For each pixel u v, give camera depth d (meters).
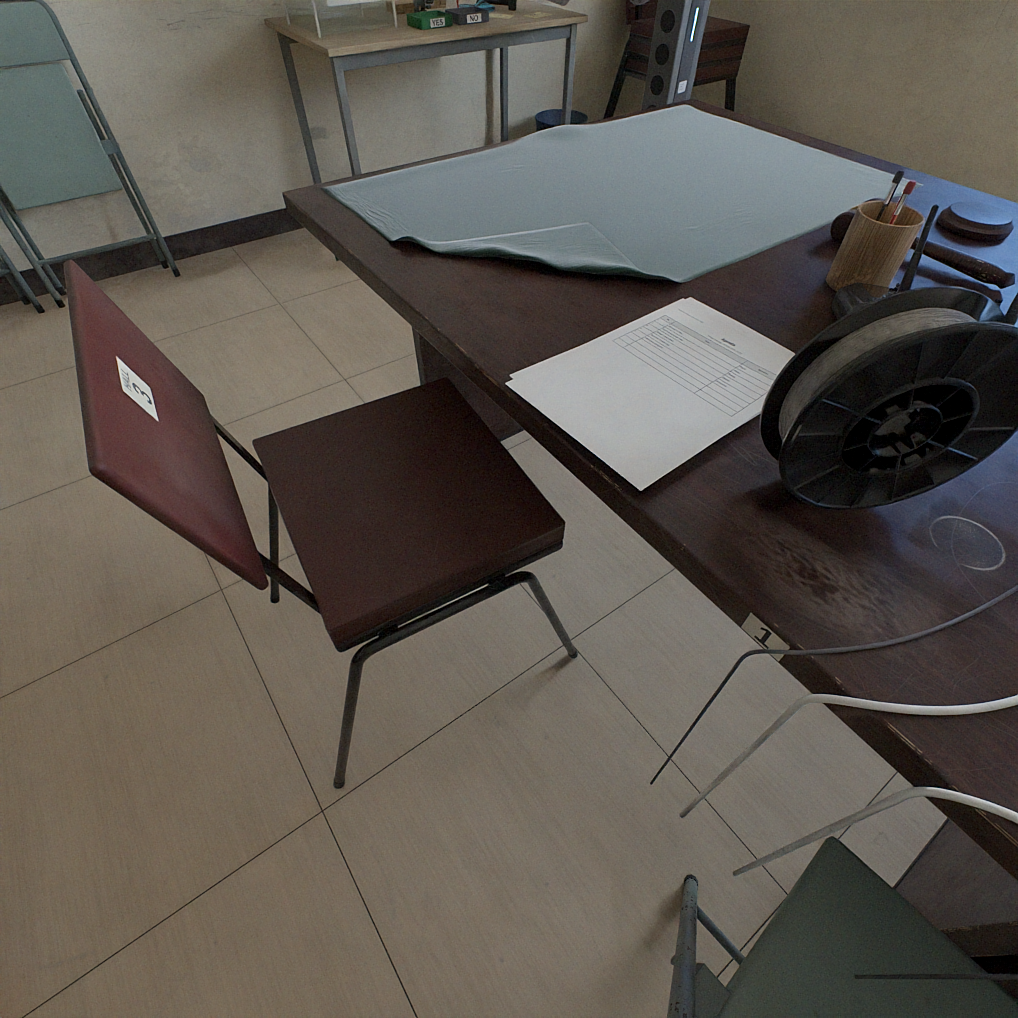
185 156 2.199
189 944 0.911
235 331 2.058
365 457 0.956
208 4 1.971
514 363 0.689
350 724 0.902
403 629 0.803
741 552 0.508
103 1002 0.864
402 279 0.818
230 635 1.268
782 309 0.780
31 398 1.794
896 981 0.573
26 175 1.890
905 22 2.429
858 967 0.580
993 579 0.493
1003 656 0.446
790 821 1.043
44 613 1.297
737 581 0.488
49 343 1.991
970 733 0.406
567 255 0.864
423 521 0.867
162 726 1.135
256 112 2.245
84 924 0.926
